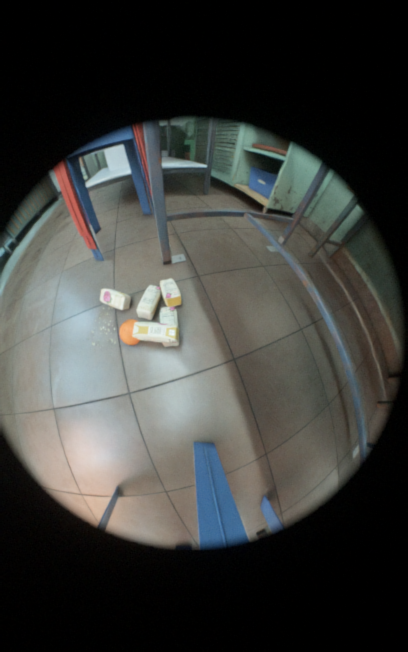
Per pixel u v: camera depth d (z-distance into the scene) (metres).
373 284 0.380
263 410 0.306
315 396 0.316
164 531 0.159
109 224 0.572
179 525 0.173
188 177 1.004
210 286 0.428
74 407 0.279
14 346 0.313
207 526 0.069
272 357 0.357
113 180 0.467
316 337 0.387
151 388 0.317
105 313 0.380
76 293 0.404
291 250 0.556
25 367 0.294
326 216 0.493
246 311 0.403
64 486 0.175
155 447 0.266
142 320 0.377
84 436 0.254
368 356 0.371
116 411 0.290
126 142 0.213
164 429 0.284
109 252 0.480
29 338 0.332
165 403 0.307
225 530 0.062
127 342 0.316
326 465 0.225
